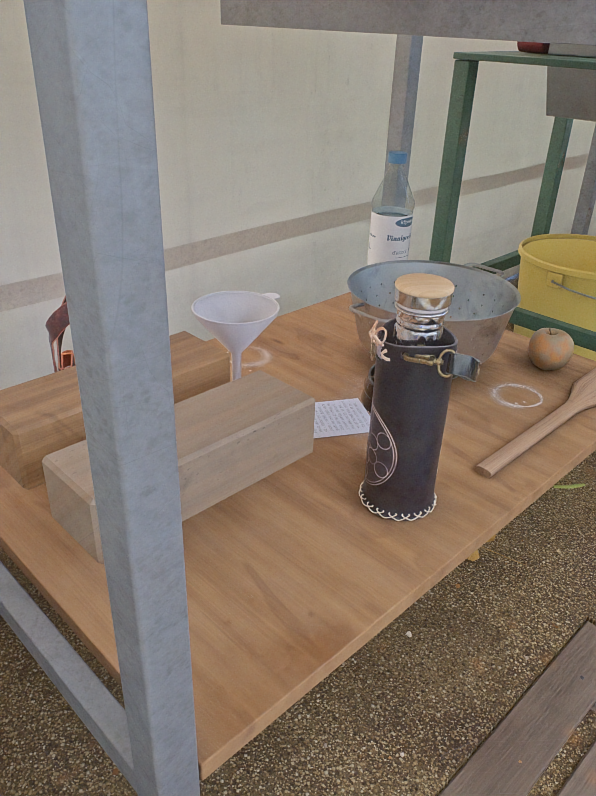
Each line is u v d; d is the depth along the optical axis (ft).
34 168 3.221
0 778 2.330
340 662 1.983
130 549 1.191
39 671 2.708
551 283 4.644
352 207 4.950
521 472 2.762
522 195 6.611
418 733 2.527
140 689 1.393
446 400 2.298
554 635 2.952
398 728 2.542
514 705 2.653
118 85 0.863
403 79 4.000
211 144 3.881
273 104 4.102
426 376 2.191
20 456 2.115
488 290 3.612
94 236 0.920
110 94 0.860
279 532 2.395
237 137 3.998
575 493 3.850
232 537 2.364
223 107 3.850
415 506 2.458
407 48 3.916
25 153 3.167
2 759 2.388
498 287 3.550
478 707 2.631
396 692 2.677
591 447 2.980
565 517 3.660
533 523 3.608
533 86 6.022
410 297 2.117
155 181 0.952
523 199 6.656
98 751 2.425
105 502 1.196
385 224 4.036
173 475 1.194
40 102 0.899
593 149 5.779
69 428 2.199
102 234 0.924
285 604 2.104
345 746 2.472
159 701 1.413
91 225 0.912
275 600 2.117
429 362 2.122
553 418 3.076
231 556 2.281
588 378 3.438
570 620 3.029
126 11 0.835
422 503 2.467
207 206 4.021
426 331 2.172
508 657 2.842
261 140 4.136
